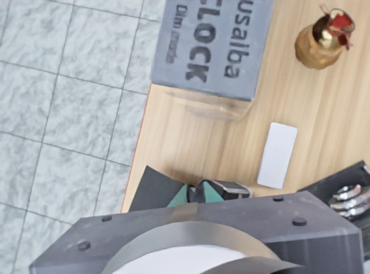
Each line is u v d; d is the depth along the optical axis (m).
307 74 0.423
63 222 1.448
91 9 1.444
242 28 0.191
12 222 1.486
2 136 1.501
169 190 0.375
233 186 0.370
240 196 0.368
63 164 1.453
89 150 1.435
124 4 1.421
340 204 0.359
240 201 0.174
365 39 0.413
